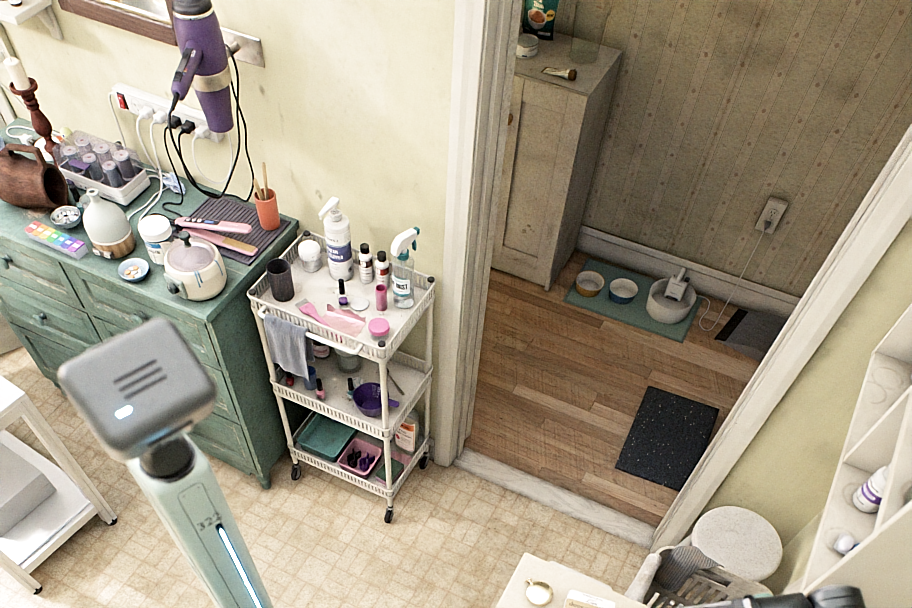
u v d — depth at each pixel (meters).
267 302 1.807
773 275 2.744
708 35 2.220
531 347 2.784
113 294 1.849
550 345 2.791
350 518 2.398
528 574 1.257
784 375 1.544
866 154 2.276
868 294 1.333
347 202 1.754
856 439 1.263
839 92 2.179
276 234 1.823
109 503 2.413
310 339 1.739
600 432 2.587
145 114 1.757
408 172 1.599
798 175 2.420
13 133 2.024
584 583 1.250
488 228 1.766
